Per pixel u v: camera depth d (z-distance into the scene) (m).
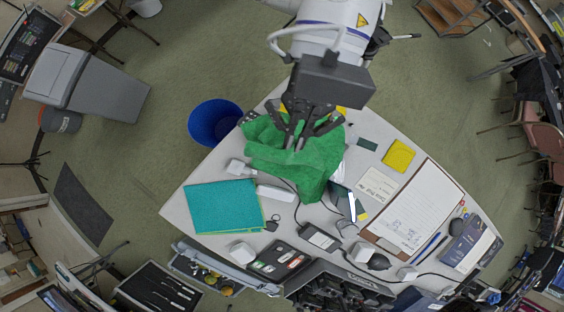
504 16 0.955
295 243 0.453
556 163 0.603
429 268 0.446
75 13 0.652
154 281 0.976
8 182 0.625
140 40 1.240
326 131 0.308
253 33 1.238
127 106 1.056
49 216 1.167
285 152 0.331
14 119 0.685
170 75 1.224
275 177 0.460
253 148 0.342
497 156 1.203
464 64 1.238
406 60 1.233
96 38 1.109
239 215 0.451
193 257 0.638
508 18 0.901
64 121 1.012
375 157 0.462
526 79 0.765
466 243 0.428
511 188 1.189
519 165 1.172
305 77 0.146
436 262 0.447
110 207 1.182
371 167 0.459
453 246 0.428
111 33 1.210
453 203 0.453
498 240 0.442
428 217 0.451
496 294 0.484
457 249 0.427
